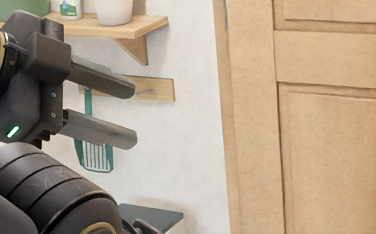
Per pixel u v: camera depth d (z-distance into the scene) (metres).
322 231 2.566
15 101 0.744
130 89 0.854
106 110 2.853
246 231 2.695
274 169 2.579
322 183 2.517
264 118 2.542
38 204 0.443
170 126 2.749
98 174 2.954
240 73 2.535
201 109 2.674
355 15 2.316
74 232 0.443
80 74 0.830
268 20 2.440
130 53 2.635
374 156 2.413
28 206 0.444
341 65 2.377
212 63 2.605
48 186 0.451
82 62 0.830
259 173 2.608
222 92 2.603
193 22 2.594
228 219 2.752
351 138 2.430
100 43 2.782
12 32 0.787
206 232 2.809
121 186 2.921
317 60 2.406
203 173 2.744
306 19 2.387
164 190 2.839
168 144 2.775
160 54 2.685
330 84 2.409
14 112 0.740
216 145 2.688
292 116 2.497
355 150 2.435
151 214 2.739
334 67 2.388
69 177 0.461
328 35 2.368
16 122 0.748
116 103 2.824
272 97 2.508
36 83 0.767
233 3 2.476
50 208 0.441
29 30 0.793
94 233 0.450
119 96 0.861
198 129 2.702
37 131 0.762
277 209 2.616
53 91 0.774
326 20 2.360
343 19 2.335
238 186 2.678
